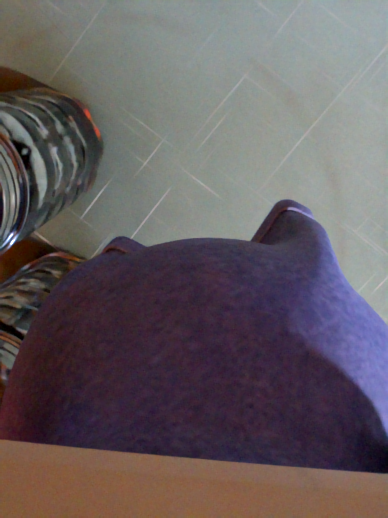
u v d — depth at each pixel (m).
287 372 0.119
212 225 0.282
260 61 0.262
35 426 0.124
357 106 0.262
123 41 0.267
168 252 0.140
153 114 0.273
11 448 0.069
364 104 0.261
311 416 0.116
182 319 0.124
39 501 0.060
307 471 0.070
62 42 0.270
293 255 0.143
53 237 0.293
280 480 0.067
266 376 0.118
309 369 0.121
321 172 0.270
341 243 0.277
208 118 0.271
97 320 0.130
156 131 0.275
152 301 0.128
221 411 0.113
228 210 0.280
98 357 0.124
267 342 0.122
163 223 0.285
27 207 0.203
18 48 0.273
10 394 0.140
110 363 0.122
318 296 0.133
